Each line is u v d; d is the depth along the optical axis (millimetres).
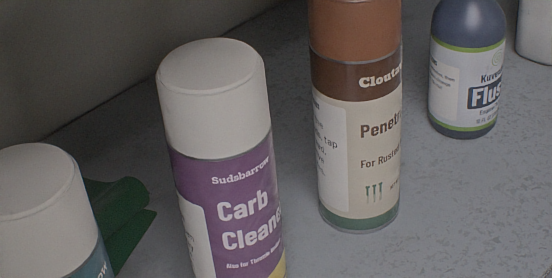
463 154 690
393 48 532
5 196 378
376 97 545
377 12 506
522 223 617
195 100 435
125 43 802
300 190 673
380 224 621
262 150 471
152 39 827
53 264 387
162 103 455
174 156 473
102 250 421
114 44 793
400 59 546
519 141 697
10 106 731
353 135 564
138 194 657
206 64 455
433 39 665
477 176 666
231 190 473
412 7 903
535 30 768
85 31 760
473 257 594
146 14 807
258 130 462
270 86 800
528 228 612
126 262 624
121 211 638
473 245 604
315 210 652
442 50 658
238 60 455
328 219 631
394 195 615
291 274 599
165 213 665
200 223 495
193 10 852
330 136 574
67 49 753
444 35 648
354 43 518
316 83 558
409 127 727
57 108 772
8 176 390
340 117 557
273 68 826
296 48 853
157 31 827
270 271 529
